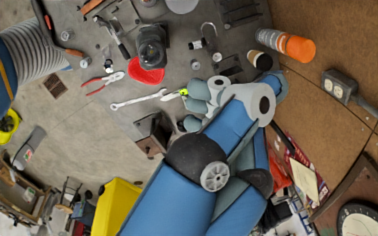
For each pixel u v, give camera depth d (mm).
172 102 640
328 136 458
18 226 1590
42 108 1431
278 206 2328
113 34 416
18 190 1964
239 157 111
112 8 383
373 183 240
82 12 373
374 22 141
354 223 305
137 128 685
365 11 148
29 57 534
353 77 264
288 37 347
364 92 241
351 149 339
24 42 485
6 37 389
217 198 88
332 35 277
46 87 1299
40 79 1233
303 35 393
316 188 617
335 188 460
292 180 989
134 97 607
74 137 1741
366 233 233
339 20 230
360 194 298
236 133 90
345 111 334
